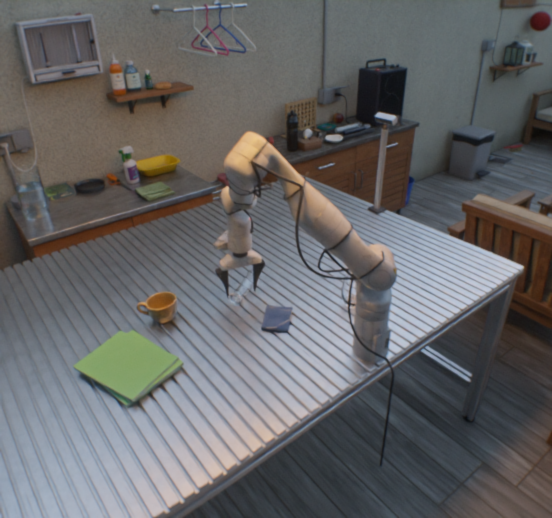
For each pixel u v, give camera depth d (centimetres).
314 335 137.9
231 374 125.4
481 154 434.3
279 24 288.9
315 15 302.2
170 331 141.4
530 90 510.2
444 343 252.1
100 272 172.4
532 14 454.6
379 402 218.7
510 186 430.3
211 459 103.7
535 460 189.2
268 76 299.2
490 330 182.5
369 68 323.4
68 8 216.3
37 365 130.5
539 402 215.5
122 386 119.3
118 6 229.6
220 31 267.6
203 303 153.0
